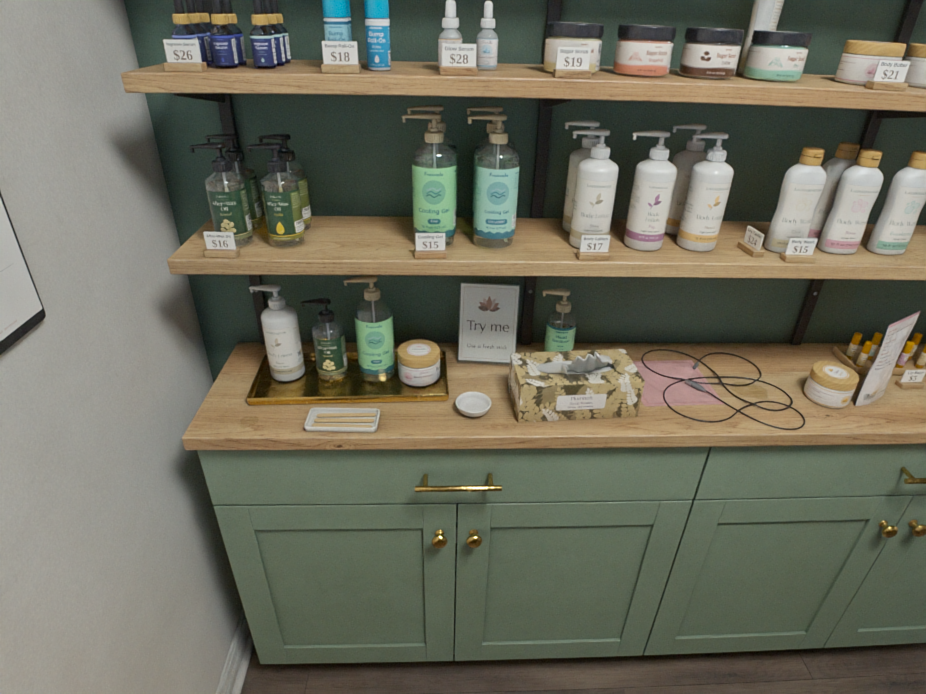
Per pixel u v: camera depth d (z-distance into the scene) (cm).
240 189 98.2
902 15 104.0
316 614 137.8
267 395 116.5
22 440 75.1
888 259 105.7
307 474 113.3
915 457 117.7
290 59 96.1
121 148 98.9
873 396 118.7
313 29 102.4
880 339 131.1
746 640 149.7
